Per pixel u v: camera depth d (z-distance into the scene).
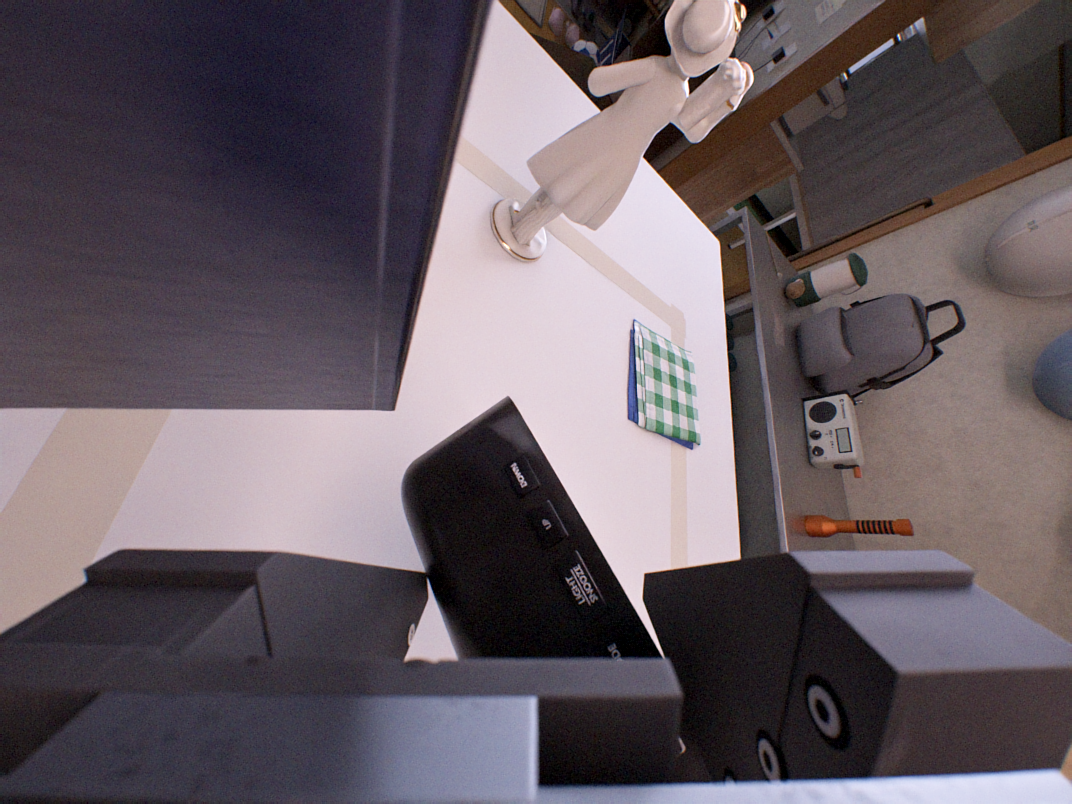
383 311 0.069
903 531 0.650
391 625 0.103
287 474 0.238
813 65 1.559
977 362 0.881
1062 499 0.723
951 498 0.842
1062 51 3.172
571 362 0.430
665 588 0.115
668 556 0.460
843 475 1.012
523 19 2.184
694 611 0.094
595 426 0.431
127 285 0.055
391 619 0.103
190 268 0.053
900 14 1.381
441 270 0.347
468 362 0.343
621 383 0.480
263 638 0.055
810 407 0.903
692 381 0.579
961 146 1.672
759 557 0.067
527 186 0.452
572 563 0.122
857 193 1.970
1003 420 0.819
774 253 1.078
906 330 0.838
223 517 0.214
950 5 1.406
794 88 1.643
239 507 0.220
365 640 0.087
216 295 0.060
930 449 0.896
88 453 0.187
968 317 0.918
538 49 0.538
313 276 0.058
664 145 2.025
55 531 0.175
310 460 0.248
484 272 0.379
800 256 1.311
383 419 0.284
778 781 0.060
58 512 0.177
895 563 0.056
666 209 0.684
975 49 2.996
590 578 0.120
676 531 0.482
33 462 0.175
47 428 0.180
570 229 0.486
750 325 1.370
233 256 0.052
